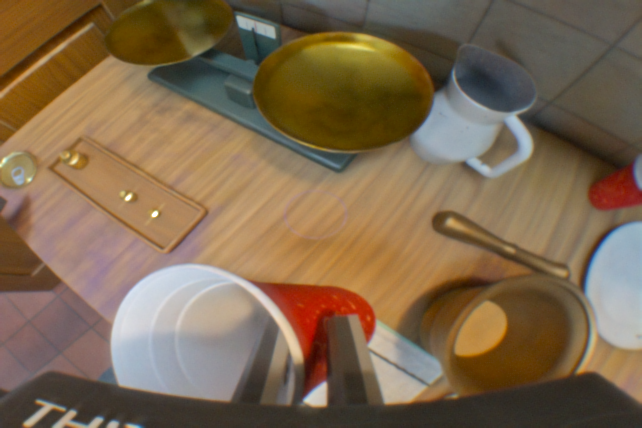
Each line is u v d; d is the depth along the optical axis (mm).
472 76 327
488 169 318
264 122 467
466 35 387
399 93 339
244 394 50
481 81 330
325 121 343
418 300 316
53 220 464
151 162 489
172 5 497
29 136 563
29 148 548
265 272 374
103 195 465
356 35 369
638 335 186
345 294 145
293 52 384
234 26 615
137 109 549
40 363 1005
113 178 477
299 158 450
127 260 412
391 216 381
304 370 73
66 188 491
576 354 154
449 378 174
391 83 349
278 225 405
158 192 452
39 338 1071
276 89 368
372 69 364
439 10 384
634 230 260
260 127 464
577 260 282
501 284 208
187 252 406
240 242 402
